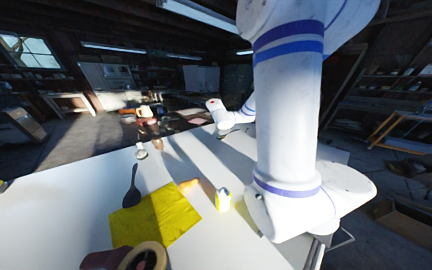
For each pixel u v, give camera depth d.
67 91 3.336
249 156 0.848
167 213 0.487
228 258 0.371
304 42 0.203
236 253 0.382
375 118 2.635
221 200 0.437
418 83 2.015
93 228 0.435
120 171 0.691
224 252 0.383
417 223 0.870
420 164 1.139
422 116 1.604
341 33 0.264
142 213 0.484
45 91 2.854
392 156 1.958
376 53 2.265
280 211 0.273
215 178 0.659
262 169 0.308
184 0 1.062
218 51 4.712
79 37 3.058
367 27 2.244
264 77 0.245
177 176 0.666
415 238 0.909
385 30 2.133
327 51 0.310
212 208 0.510
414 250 0.879
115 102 3.601
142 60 4.039
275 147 0.263
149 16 2.227
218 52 4.731
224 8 1.901
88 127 2.739
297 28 0.200
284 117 0.239
